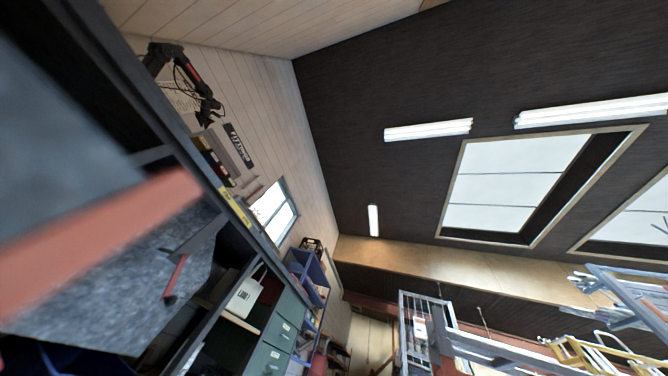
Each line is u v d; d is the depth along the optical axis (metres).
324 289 3.669
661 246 2.613
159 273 0.663
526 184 2.716
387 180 3.143
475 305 3.397
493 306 3.213
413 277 3.494
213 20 0.962
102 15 0.429
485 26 1.644
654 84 1.539
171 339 1.065
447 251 3.653
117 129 0.671
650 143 1.776
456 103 2.093
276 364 1.135
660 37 1.388
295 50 1.975
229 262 1.401
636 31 1.405
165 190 0.162
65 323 0.469
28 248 0.100
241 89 1.576
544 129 1.979
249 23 1.096
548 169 2.491
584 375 0.748
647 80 1.538
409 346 2.197
